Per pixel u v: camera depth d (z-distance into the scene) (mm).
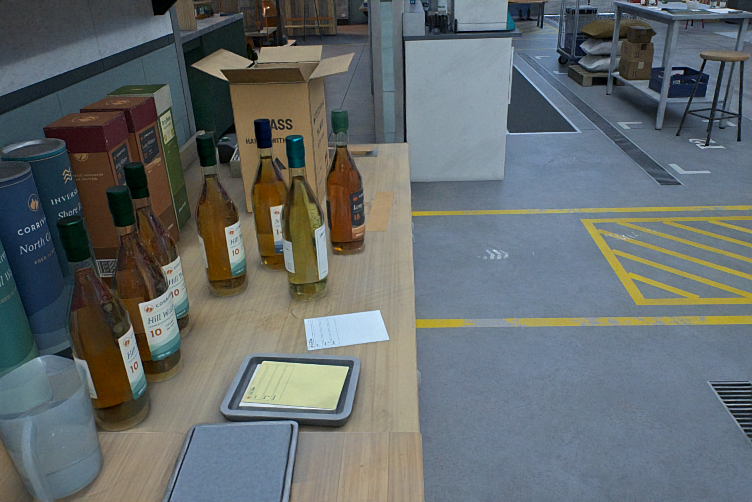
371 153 1923
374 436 697
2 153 927
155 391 909
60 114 1249
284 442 667
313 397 857
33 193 865
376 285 1173
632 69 5496
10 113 1089
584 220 3313
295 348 995
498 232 3214
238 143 1445
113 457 681
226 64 1491
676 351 2233
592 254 2950
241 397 882
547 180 3893
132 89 1330
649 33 5372
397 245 1328
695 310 2474
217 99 4695
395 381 910
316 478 644
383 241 1348
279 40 7390
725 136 4621
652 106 5529
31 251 872
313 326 1051
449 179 3940
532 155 4364
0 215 831
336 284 1182
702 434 1854
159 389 913
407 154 1912
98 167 1087
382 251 1304
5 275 786
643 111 5378
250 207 1517
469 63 3614
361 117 5530
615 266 2833
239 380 891
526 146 4563
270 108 1405
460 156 3869
